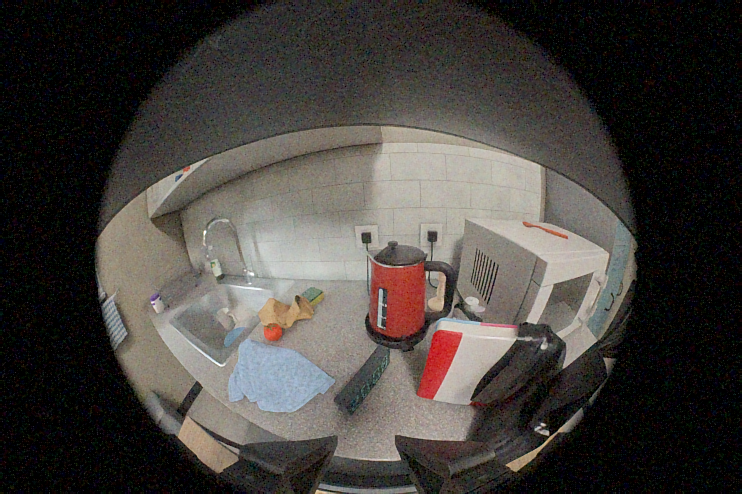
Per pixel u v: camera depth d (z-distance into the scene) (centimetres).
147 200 37.3
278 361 30.1
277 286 68.6
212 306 62.5
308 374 28.7
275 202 63.3
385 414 21.1
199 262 85.6
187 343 28.7
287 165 57.3
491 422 10.7
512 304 23.7
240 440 35.7
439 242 60.2
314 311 52.7
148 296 40.7
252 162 47.0
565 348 7.6
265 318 43.3
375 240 63.1
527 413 7.2
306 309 50.6
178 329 32.2
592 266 12.3
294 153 50.8
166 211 54.8
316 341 40.3
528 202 48.8
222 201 66.0
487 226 35.4
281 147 41.0
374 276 36.4
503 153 44.8
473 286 42.4
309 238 67.1
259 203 64.2
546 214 47.3
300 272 73.5
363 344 39.1
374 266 36.1
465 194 53.5
